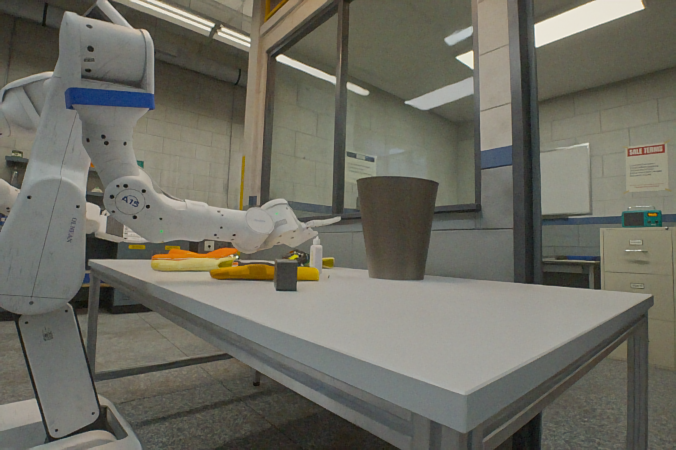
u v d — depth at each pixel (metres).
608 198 3.236
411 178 1.023
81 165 0.734
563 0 2.219
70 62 0.555
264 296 0.606
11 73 3.684
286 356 0.357
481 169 1.290
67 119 0.716
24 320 0.657
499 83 1.254
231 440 1.420
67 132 0.717
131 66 0.624
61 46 0.591
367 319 0.436
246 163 2.741
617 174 3.193
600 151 3.310
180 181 4.812
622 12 2.229
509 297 0.688
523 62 1.200
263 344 0.391
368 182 1.044
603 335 0.451
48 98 0.692
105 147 0.630
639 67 2.958
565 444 1.438
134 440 0.724
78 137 0.731
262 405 1.755
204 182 5.023
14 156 3.572
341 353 0.298
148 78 0.638
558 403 1.849
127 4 3.455
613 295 0.758
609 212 3.223
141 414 1.597
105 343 2.689
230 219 0.806
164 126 4.703
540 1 2.244
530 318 0.468
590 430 1.554
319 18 2.239
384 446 1.416
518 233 1.156
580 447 1.413
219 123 5.197
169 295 0.647
